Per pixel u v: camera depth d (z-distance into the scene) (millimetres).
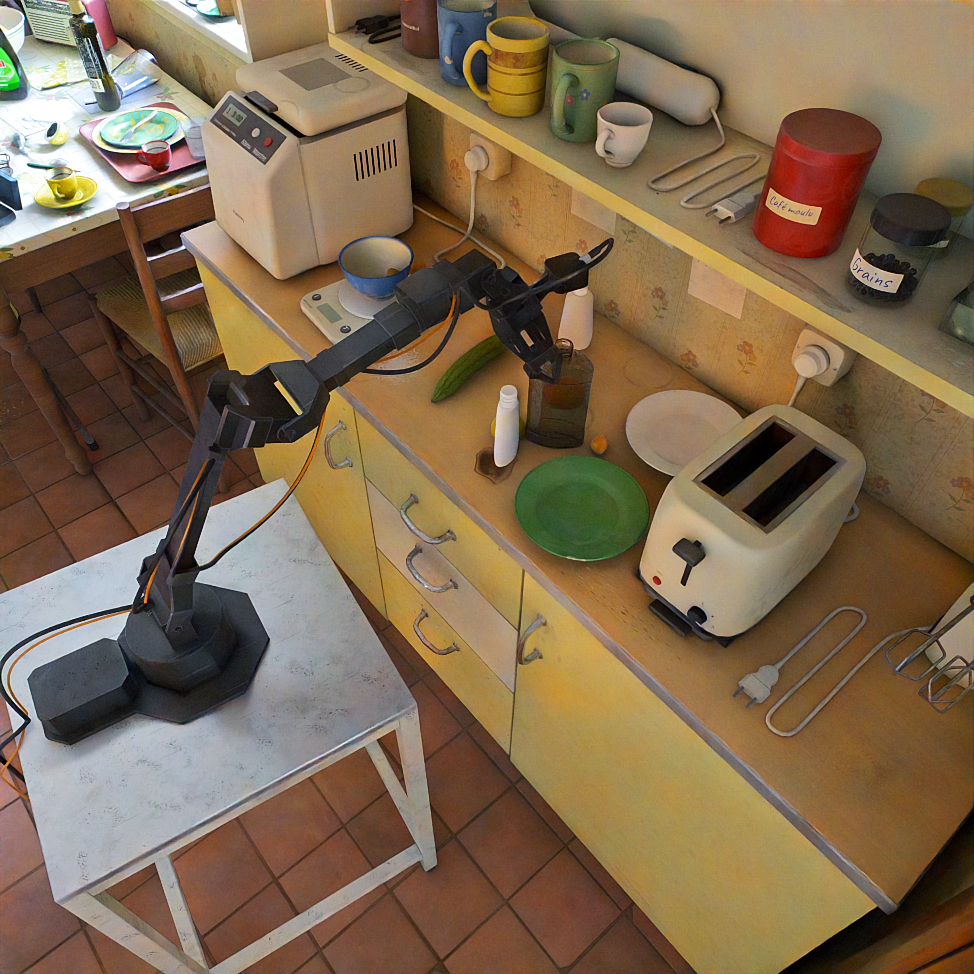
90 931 1579
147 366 2643
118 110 2188
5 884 1633
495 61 1019
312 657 1129
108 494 2296
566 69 958
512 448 1201
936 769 924
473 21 1055
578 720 1283
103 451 2399
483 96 1058
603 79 963
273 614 1174
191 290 1855
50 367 2640
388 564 1667
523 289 1005
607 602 1065
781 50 950
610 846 1463
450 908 1610
